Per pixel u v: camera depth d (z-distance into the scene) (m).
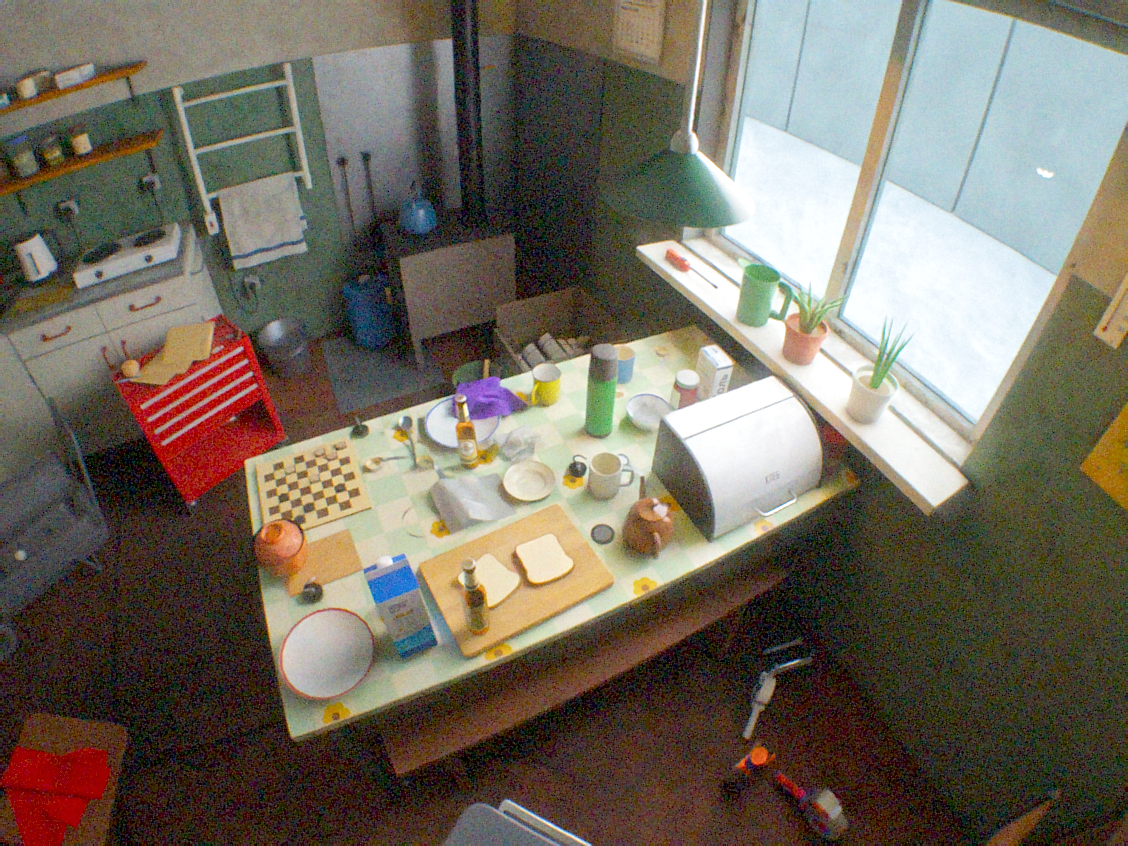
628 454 1.533
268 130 2.350
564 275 2.962
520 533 1.311
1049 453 1.004
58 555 1.753
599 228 2.496
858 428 1.332
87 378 2.092
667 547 1.319
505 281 2.840
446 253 2.587
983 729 1.288
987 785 1.291
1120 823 0.775
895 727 1.621
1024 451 1.059
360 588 1.205
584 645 1.457
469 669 1.086
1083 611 0.981
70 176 1.980
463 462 1.452
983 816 1.314
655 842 1.426
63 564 1.767
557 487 1.443
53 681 1.578
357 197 2.773
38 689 1.543
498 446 1.496
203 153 2.257
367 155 2.612
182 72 1.995
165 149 2.153
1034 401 1.012
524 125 2.840
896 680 1.582
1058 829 1.070
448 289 2.713
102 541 1.916
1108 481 0.878
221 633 1.826
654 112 1.881
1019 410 1.050
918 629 1.461
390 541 1.301
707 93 1.654
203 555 2.060
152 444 1.908
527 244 3.292
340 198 2.731
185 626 1.827
